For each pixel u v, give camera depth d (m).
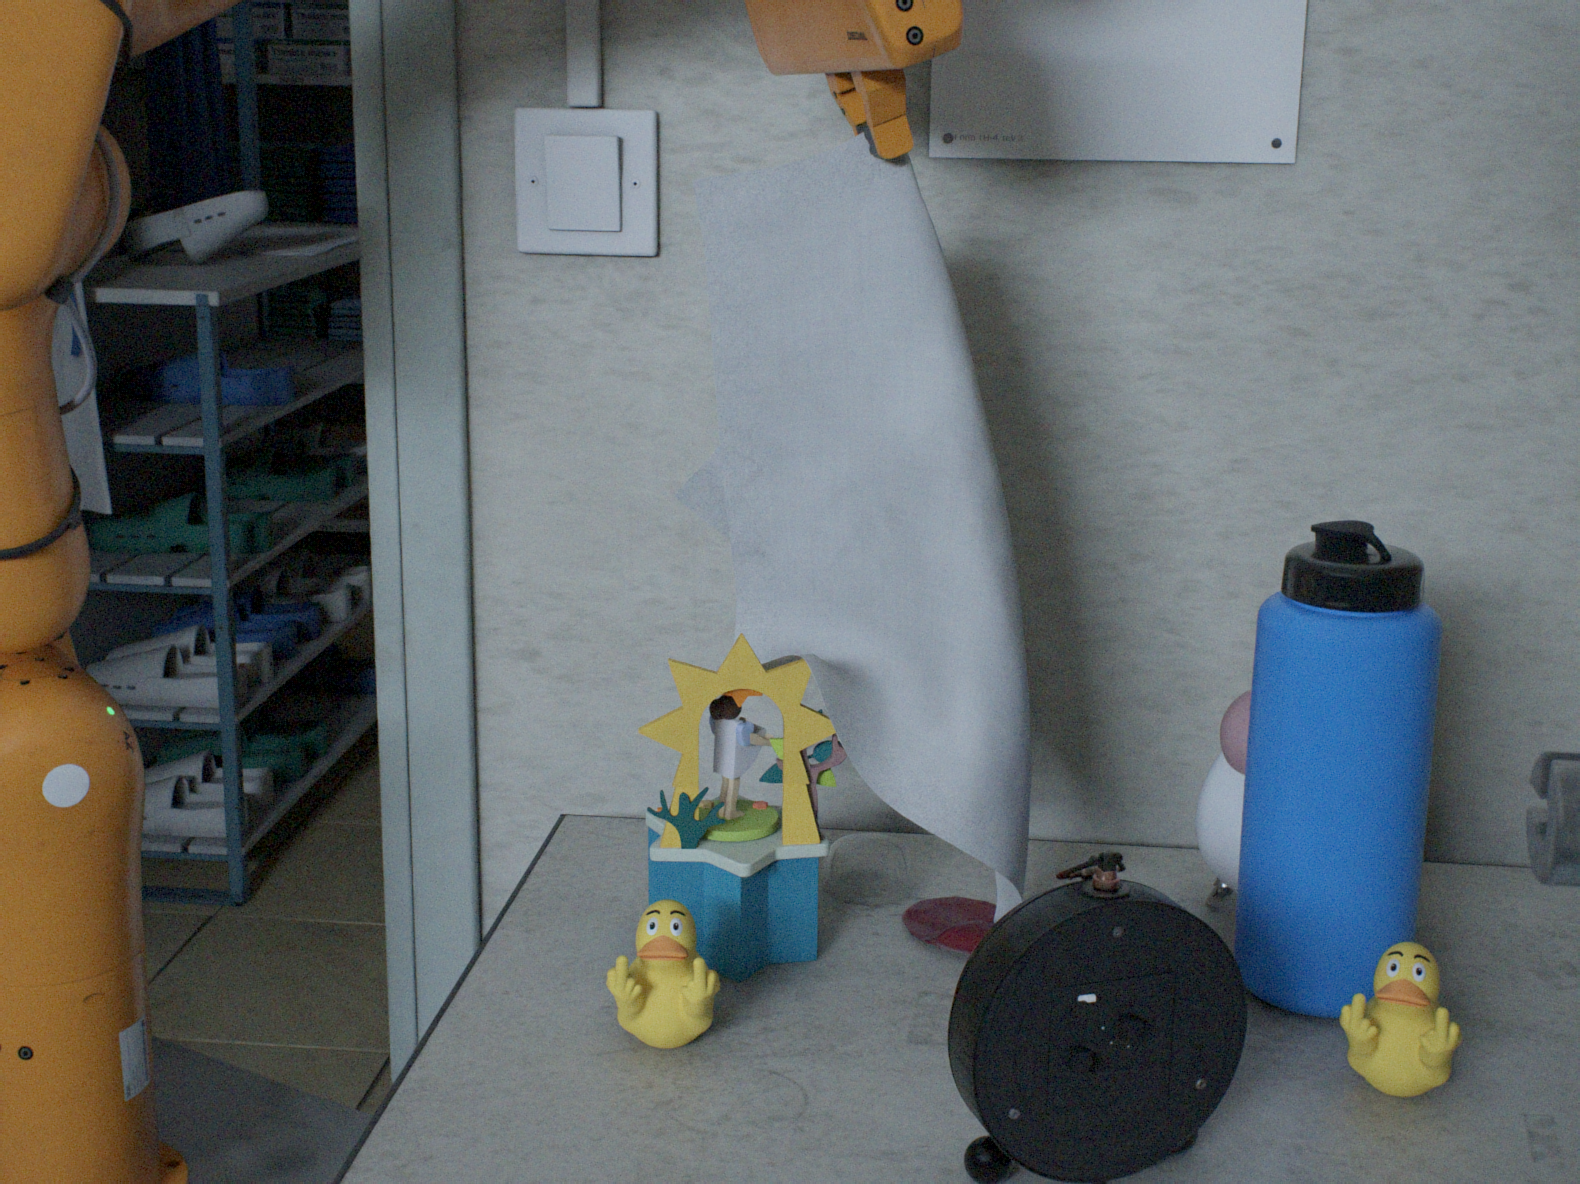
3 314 1.070
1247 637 1.320
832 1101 0.985
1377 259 1.254
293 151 5.371
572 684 1.380
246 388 3.526
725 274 1.081
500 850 1.415
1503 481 1.278
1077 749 1.351
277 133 5.669
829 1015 1.071
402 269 1.311
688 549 1.347
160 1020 3.059
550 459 1.343
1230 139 1.241
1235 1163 0.937
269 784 3.598
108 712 1.131
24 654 1.169
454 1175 0.919
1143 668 1.332
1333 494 1.291
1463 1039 1.055
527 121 1.283
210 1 1.015
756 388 1.104
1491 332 1.257
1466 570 1.293
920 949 1.148
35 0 0.934
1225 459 1.294
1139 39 1.233
